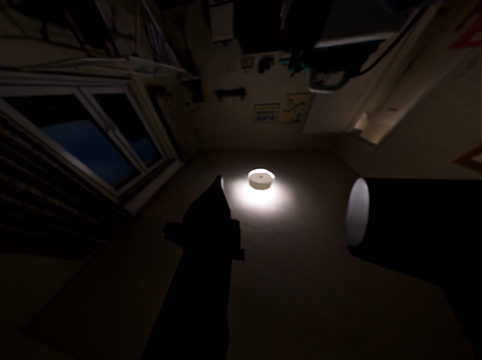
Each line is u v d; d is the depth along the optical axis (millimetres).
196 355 68
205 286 90
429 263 53
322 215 1425
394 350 689
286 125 2580
